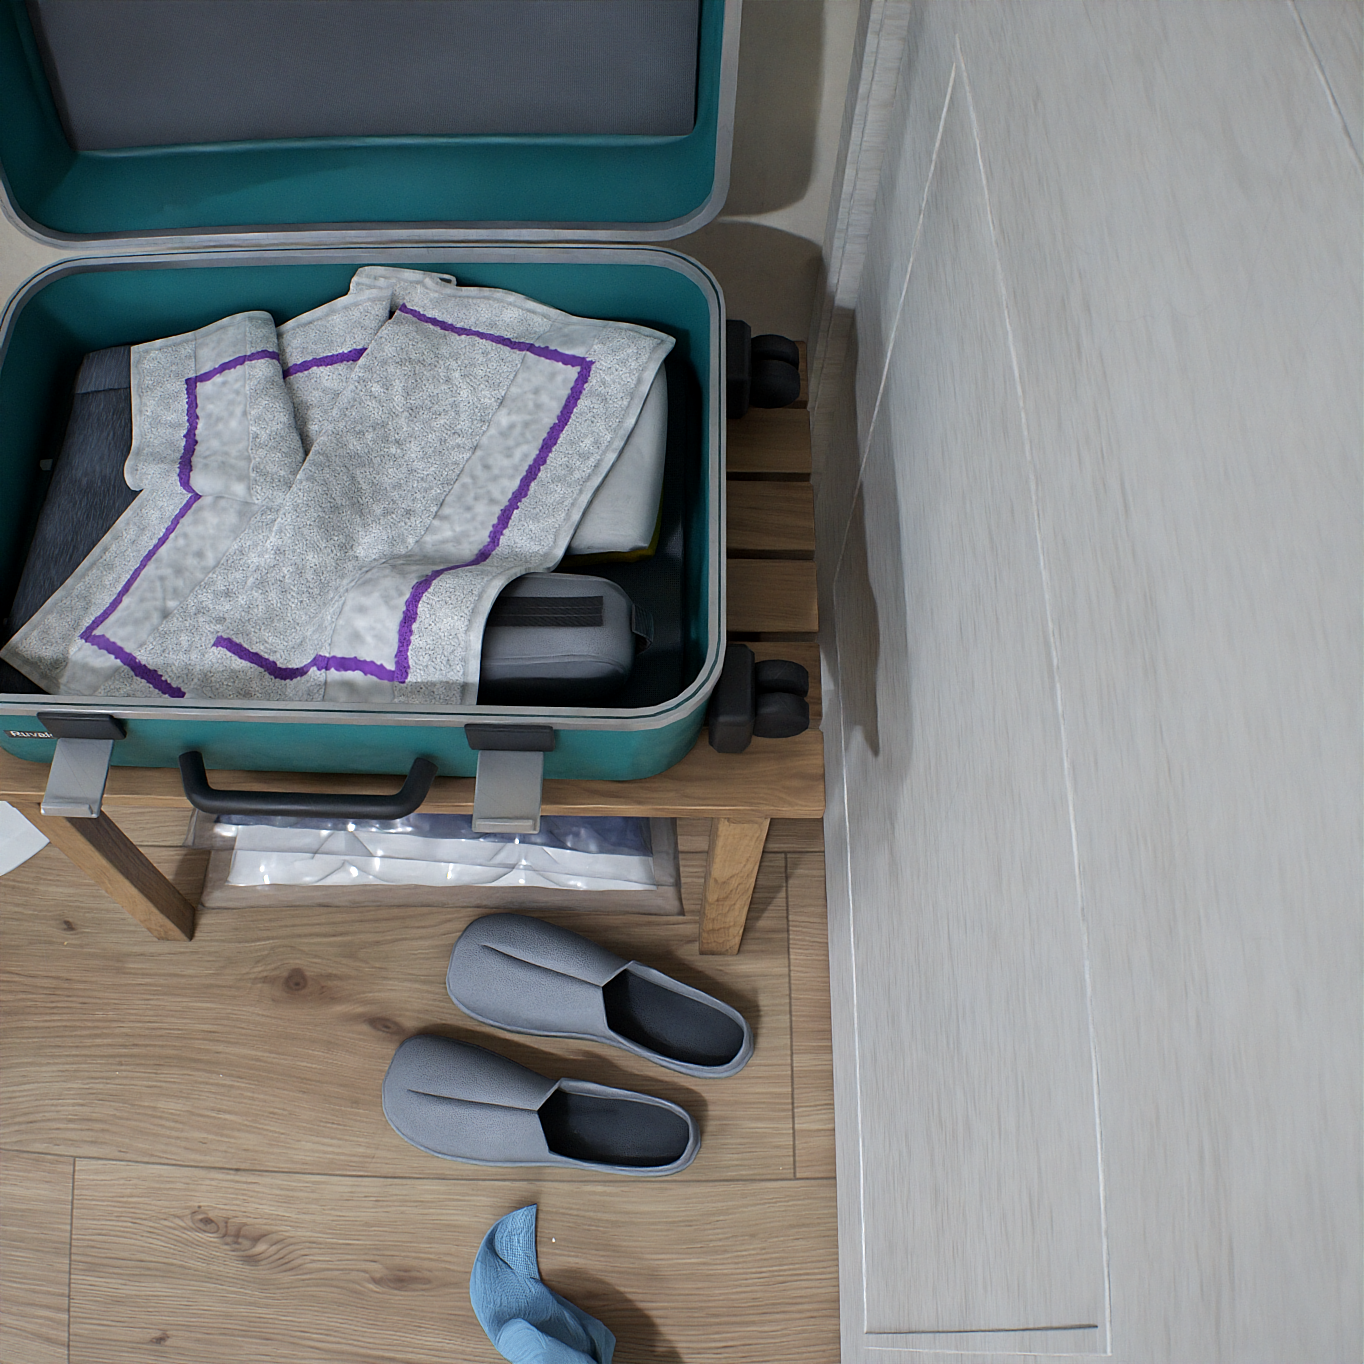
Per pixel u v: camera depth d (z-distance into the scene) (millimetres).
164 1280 1223
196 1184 1262
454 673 891
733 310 1282
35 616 936
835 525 1329
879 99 985
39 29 898
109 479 988
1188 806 456
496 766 868
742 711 907
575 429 999
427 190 1001
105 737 869
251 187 1001
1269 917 389
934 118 843
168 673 909
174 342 1024
